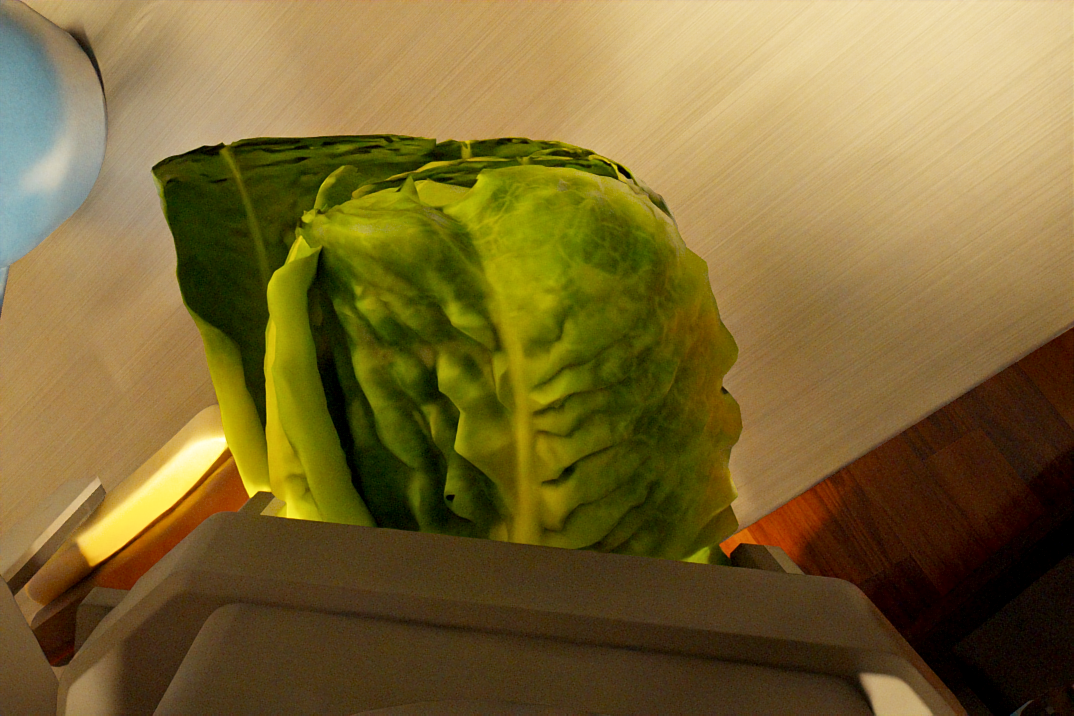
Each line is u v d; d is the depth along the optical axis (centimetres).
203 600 15.5
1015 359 29.5
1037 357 107.3
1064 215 28.9
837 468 32.0
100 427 49.8
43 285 52.3
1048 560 90.3
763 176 33.3
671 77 35.0
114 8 49.9
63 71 46.5
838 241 32.1
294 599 15.4
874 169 31.5
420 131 40.4
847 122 32.0
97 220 50.2
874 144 31.6
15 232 45.3
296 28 43.8
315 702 13.1
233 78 45.7
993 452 109.3
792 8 32.9
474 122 39.1
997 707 91.1
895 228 31.2
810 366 32.4
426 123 40.2
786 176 32.9
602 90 36.3
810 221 32.5
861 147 31.7
